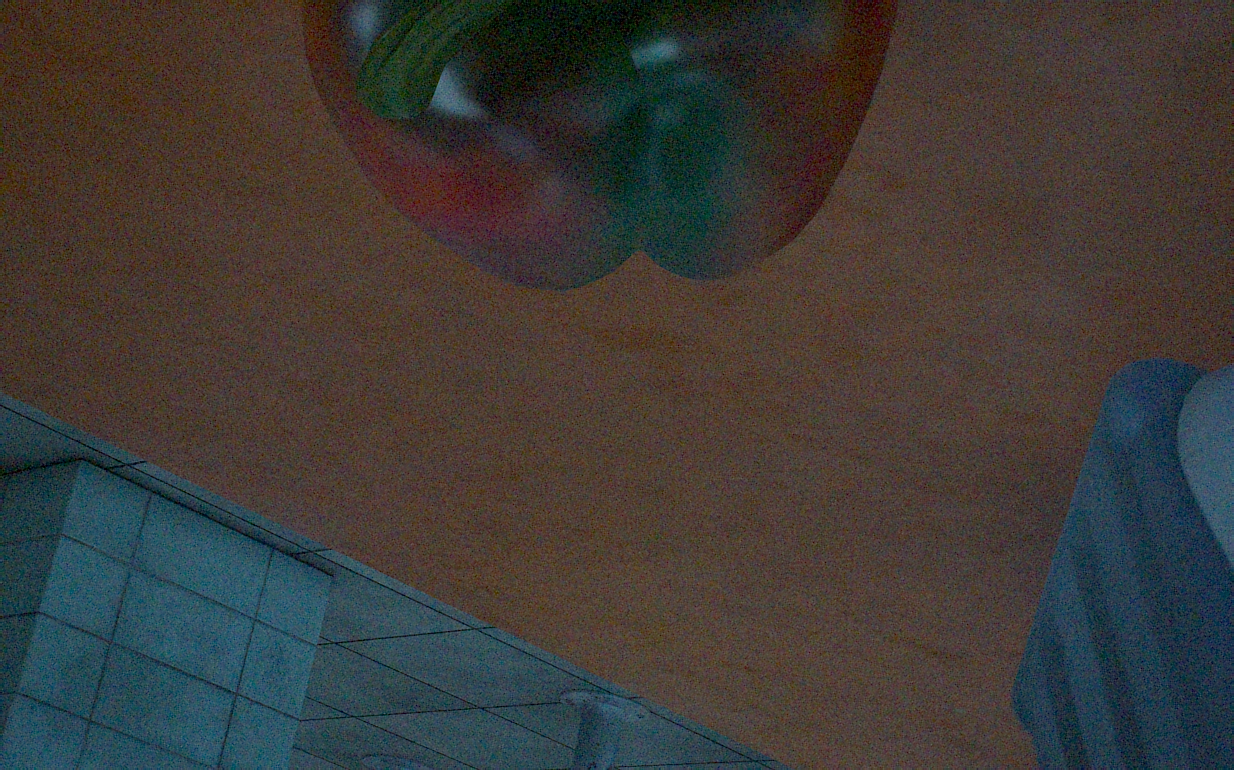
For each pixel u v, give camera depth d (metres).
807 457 0.579
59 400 0.639
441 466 0.631
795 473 0.590
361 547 0.705
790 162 0.316
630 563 0.674
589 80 0.302
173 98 0.471
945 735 0.770
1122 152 0.424
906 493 0.588
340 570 3.368
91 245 0.543
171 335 0.583
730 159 0.312
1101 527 0.082
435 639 3.591
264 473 0.662
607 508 0.637
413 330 0.553
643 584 0.688
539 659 3.585
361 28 0.306
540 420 0.589
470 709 3.919
